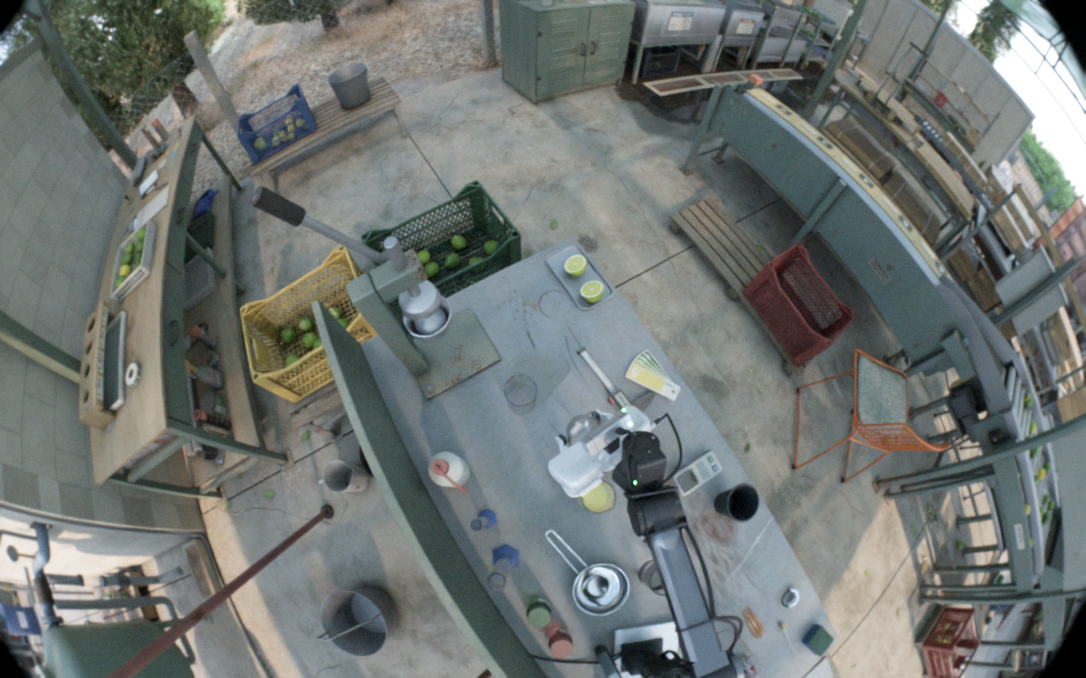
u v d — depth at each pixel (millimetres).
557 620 691
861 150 2374
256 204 358
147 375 883
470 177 2354
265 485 1544
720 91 1763
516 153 2456
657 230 2187
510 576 735
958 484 947
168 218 1199
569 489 604
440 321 759
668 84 2978
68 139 789
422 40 3406
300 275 2051
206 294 1740
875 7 3095
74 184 921
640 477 515
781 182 1774
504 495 811
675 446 855
